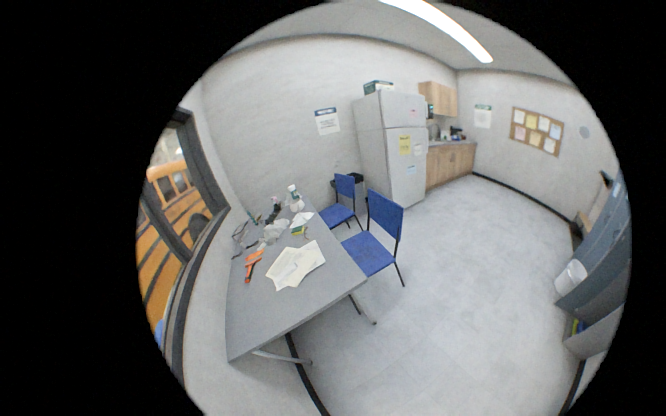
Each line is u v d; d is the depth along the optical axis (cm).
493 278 120.1
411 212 214.2
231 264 71.1
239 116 68.1
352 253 103.8
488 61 80.9
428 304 114.6
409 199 211.2
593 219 82.1
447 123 253.9
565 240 129.2
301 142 136.3
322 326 107.9
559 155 116.0
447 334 93.6
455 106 198.0
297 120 116.3
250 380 30.5
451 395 59.0
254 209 139.7
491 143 236.3
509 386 48.7
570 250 113.6
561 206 159.1
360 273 57.1
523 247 139.3
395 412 55.8
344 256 64.5
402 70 131.4
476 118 224.0
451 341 89.0
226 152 80.9
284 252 71.2
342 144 170.1
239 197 118.6
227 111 53.5
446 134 249.5
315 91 103.6
